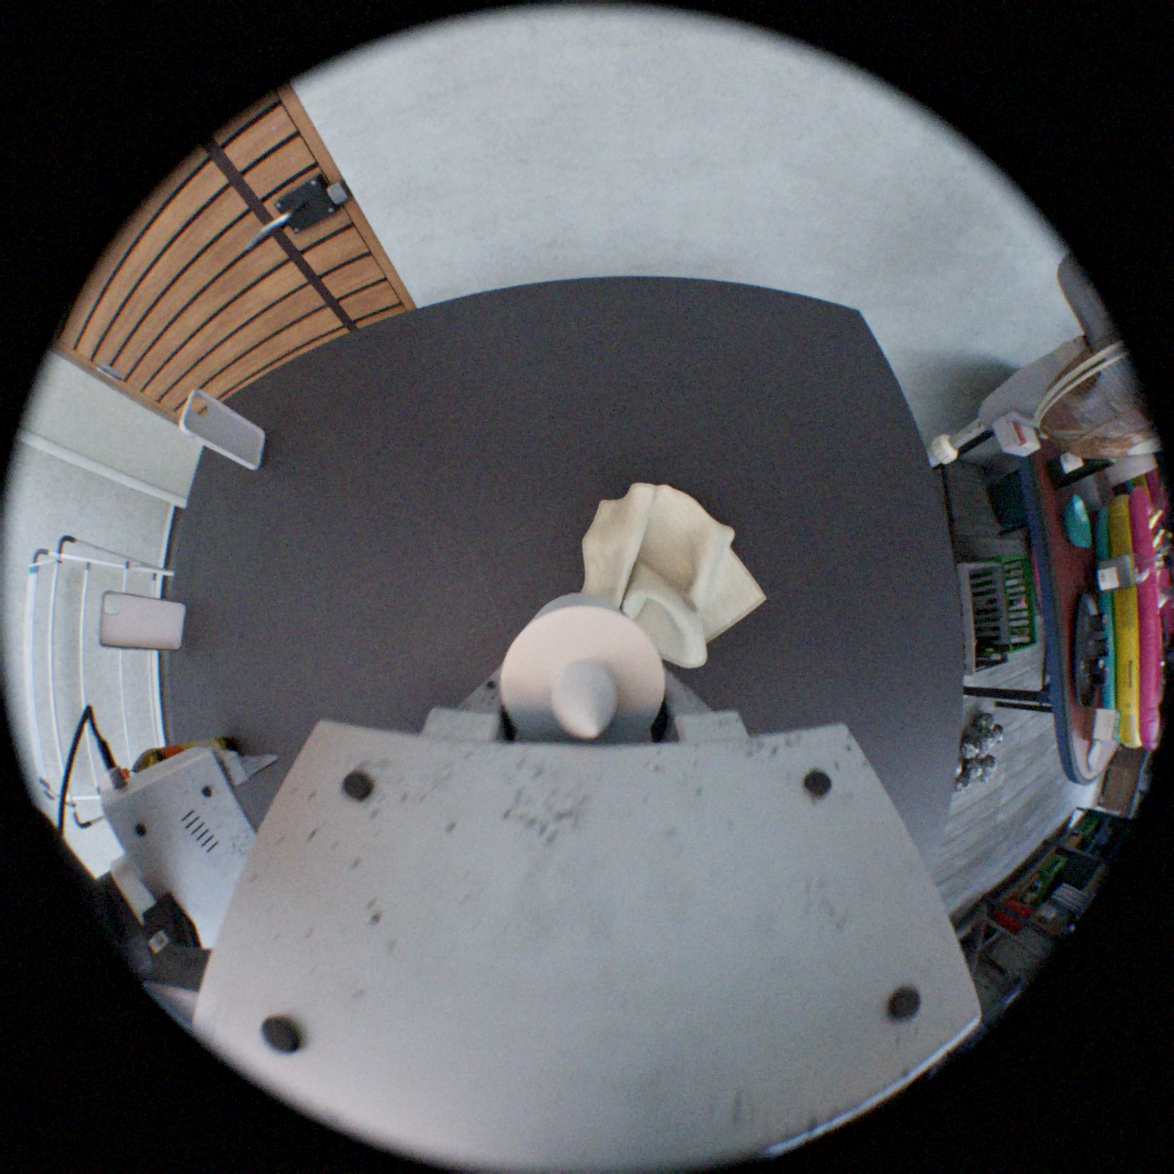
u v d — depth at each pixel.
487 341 0.336
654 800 0.054
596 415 0.311
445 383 0.330
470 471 0.311
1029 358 0.353
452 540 0.302
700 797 0.054
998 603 0.758
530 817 0.050
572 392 0.316
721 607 0.278
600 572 0.279
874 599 0.269
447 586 0.297
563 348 0.326
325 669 0.295
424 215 0.351
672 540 0.281
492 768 0.058
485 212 0.374
